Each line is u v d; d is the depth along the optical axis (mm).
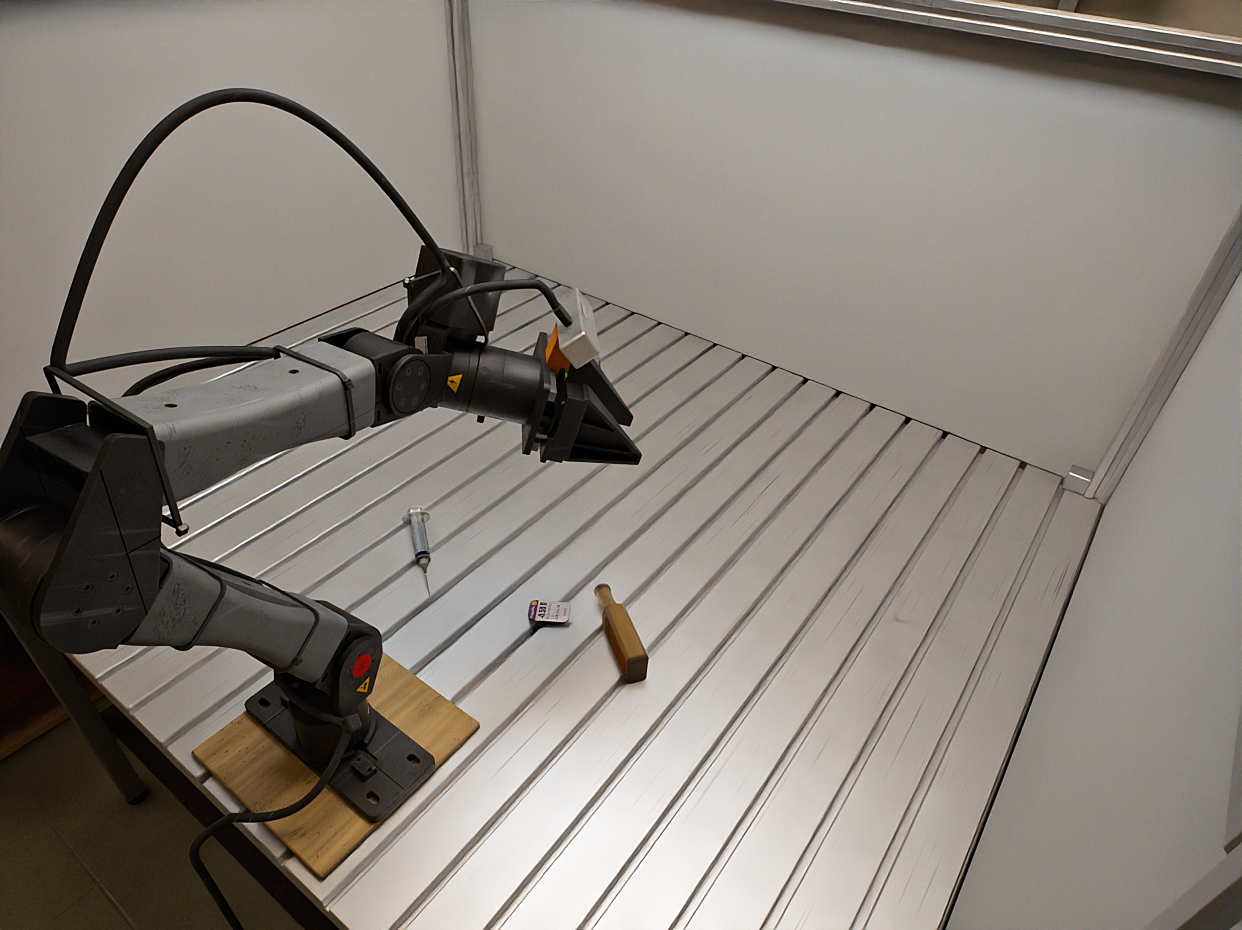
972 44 939
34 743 1539
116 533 417
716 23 1108
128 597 438
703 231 1288
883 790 735
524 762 739
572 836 698
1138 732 376
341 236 1361
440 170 1480
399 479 1050
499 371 669
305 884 643
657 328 1416
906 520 1040
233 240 1205
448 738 744
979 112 970
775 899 653
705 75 1156
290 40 1148
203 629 500
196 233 1154
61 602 403
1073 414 1081
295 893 1133
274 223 1249
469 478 1062
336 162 1294
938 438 1195
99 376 1124
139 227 1085
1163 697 364
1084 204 952
